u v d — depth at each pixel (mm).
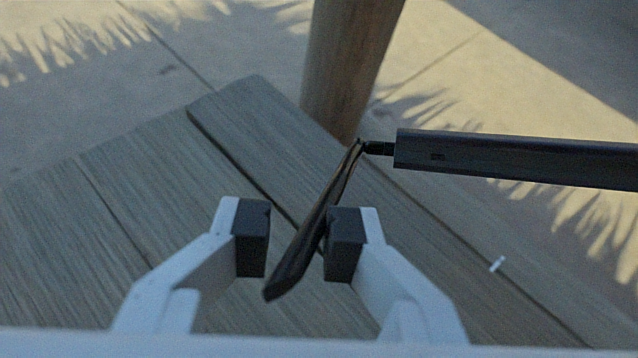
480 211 805
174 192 377
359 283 88
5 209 336
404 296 72
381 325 83
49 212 342
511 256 743
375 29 568
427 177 843
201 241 76
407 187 814
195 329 61
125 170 384
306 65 700
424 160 151
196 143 423
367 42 588
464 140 144
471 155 144
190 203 373
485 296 362
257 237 80
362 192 419
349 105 720
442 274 369
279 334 308
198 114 453
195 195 379
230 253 80
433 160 150
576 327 669
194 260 70
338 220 88
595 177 132
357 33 569
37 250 318
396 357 51
